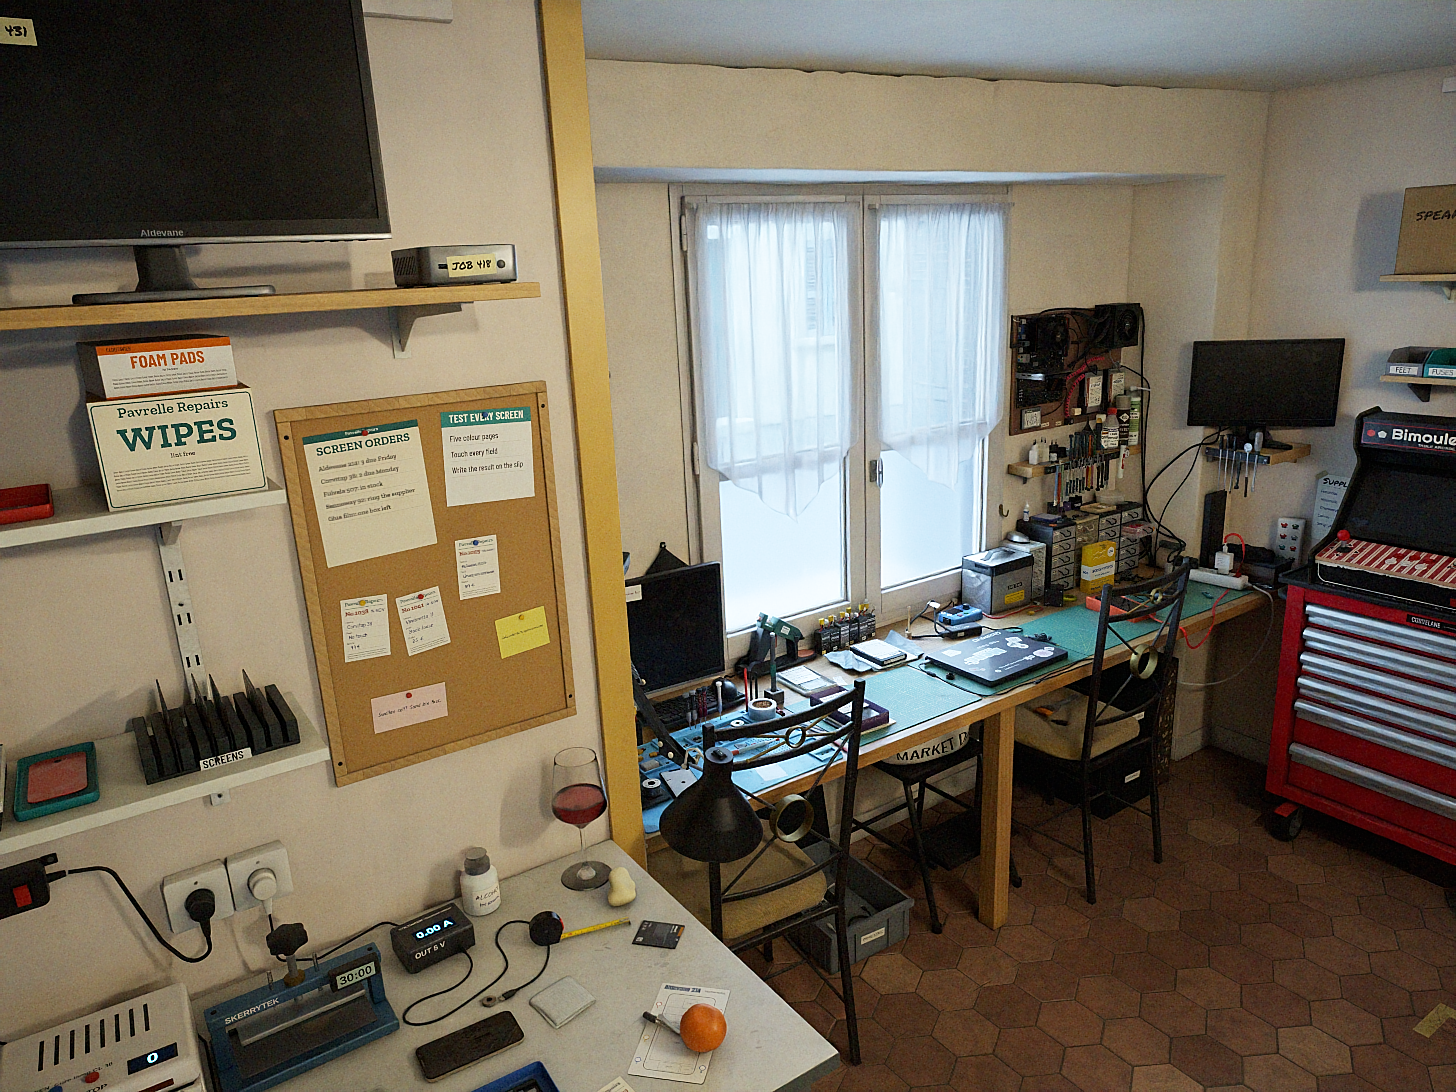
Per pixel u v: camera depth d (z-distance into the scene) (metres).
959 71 2.472
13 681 1.321
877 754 2.476
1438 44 2.487
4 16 0.986
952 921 2.981
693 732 2.566
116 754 1.329
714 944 1.588
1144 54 2.406
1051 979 2.725
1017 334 3.351
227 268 1.363
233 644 1.465
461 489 1.599
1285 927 2.885
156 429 1.150
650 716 1.962
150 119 1.071
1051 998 2.656
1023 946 2.859
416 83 1.450
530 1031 1.424
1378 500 3.020
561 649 1.758
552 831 1.840
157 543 1.383
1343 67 2.846
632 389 2.596
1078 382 3.580
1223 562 3.477
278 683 1.512
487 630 1.674
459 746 1.684
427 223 1.498
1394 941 2.807
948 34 2.014
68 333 1.278
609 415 1.718
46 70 1.013
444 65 1.467
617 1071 1.346
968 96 2.589
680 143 2.158
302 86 1.147
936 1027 2.575
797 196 2.736
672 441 2.696
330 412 1.461
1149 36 2.183
